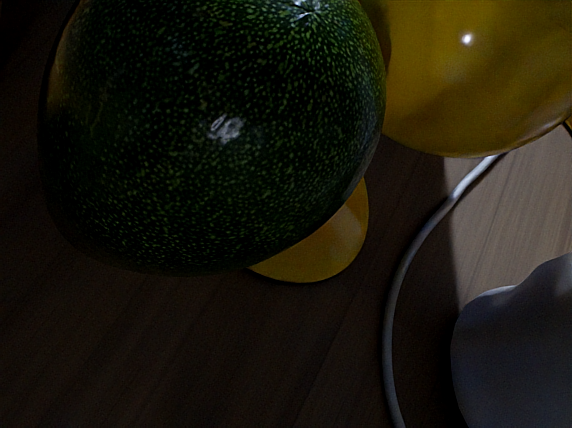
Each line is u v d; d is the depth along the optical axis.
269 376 0.266
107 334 0.239
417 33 0.199
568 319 0.271
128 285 0.249
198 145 0.159
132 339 0.243
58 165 0.180
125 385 0.236
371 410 0.286
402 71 0.206
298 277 0.284
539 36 0.199
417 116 0.214
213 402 0.251
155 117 0.158
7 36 0.257
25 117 0.250
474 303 0.320
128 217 0.174
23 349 0.223
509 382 0.290
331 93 0.162
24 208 0.238
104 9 0.163
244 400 0.257
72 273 0.239
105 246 0.193
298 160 0.164
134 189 0.167
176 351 0.250
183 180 0.163
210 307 0.263
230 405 0.254
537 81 0.205
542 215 0.393
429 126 0.216
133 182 0.166
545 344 0.279
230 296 0.269
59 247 0.240
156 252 0.183
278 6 0.159
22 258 0.232
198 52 0.155
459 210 0.357
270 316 0.276
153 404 0.239
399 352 0.304
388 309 0.305
